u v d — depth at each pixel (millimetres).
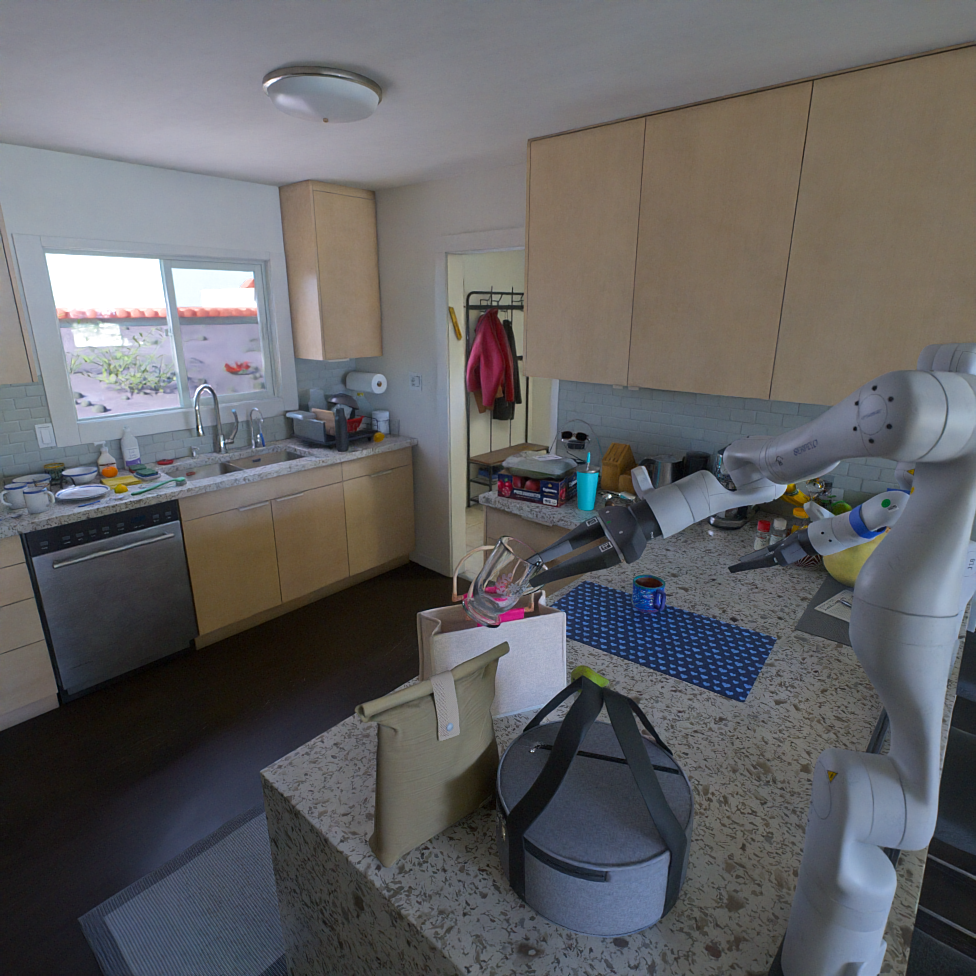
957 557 574
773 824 986
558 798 871
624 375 2437
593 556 879
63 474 2802
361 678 2875
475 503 5442
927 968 1004
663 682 1361
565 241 2482
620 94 1970
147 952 1643
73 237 2803
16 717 2543
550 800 806
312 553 3460
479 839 958
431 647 1149
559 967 771
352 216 3541
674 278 2214
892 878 649
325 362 3965
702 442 2608
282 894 1164
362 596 3690
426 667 1265
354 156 2793
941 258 1693
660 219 2200
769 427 2409
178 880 1852
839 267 1861
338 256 3523
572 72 1786
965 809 1327
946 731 1202
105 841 1991
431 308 3542
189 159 2847
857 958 660
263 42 1584
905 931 815
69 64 1724
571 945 798
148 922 1724
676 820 809
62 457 2936
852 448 626
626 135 2215
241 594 3165
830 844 637
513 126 2325
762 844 949
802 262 1926
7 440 2757
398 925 859
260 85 1894
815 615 1655
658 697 1309
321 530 3477
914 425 552
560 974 763
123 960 1622
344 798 1038
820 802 653
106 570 2636
